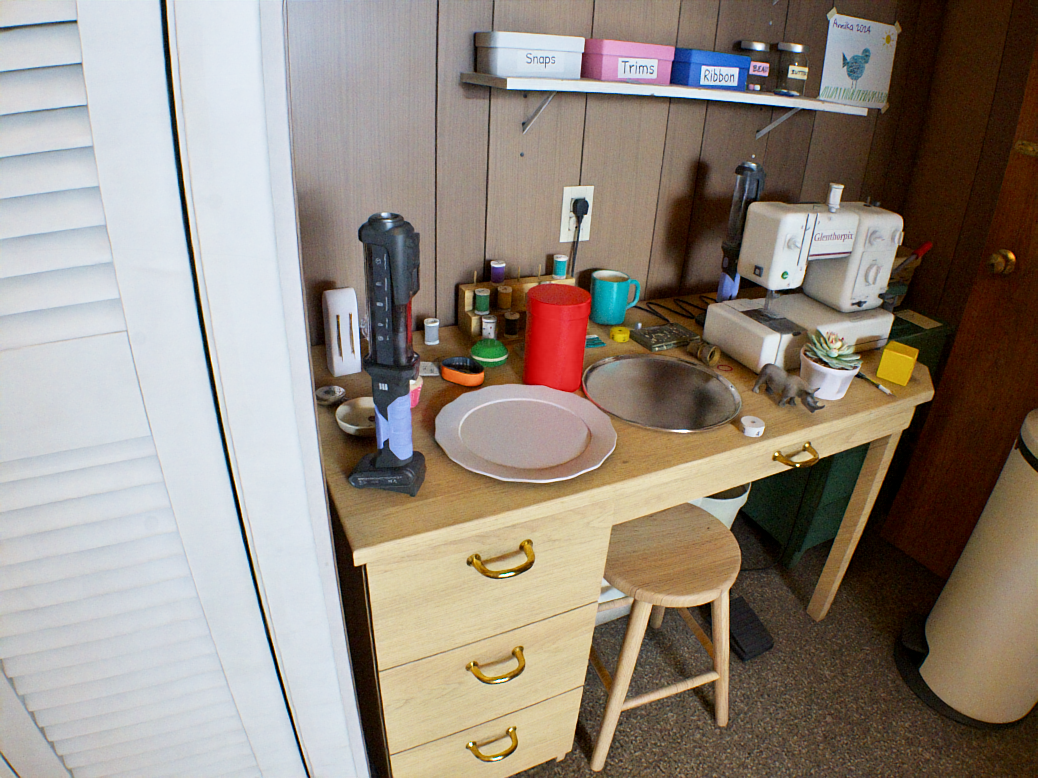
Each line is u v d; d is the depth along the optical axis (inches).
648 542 47.86
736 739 51.67
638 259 57.31
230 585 25.73
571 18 44.69
